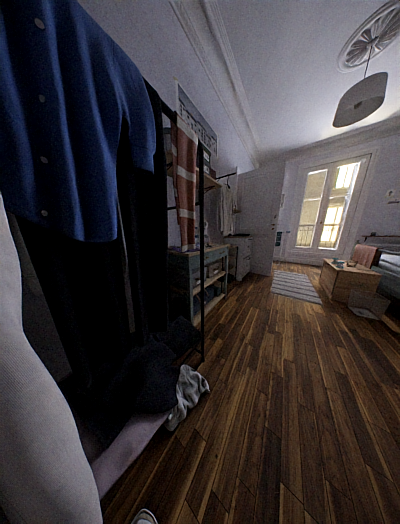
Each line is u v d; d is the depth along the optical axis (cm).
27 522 15.2
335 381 75.8
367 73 150.7
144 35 83.0
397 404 65.7
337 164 272.7
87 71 22.3
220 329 116.1
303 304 154.3
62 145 20.5
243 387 73.2
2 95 16.1
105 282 31.0
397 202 236.5
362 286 146.3
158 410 45.3
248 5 104.7
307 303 156.4
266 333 111.3
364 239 269.4
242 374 79.8
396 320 126.3
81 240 24.1
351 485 44.9
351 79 156.7
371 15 109.8
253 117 208.6
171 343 71.4
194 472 47.5
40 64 18.5
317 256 321.1
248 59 137.8
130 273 36.4
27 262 29.3
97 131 23.7
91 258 28.7
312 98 179.0
